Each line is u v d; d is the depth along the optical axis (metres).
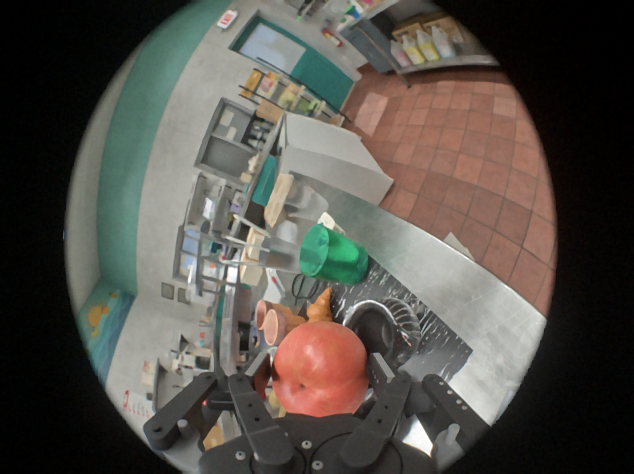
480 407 0.087
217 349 1.745
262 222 2.418
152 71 1.045
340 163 1.113
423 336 0.197
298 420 0.053
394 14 0.851
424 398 0.061
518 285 0.443
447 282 0.192
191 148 1.803
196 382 0.065
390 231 0.299
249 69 1.657
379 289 0.286
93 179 1.043
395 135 1.432
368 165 1.244
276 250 0.442
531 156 0.384
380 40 1.117
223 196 2.252
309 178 0.640
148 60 0.919
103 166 1.167
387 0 0.484
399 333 0.148
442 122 0.998
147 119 1.328
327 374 0.092
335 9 1.022
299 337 0.115
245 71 1.651
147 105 1.242
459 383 0.128
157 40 0.820
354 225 0.383
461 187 0.845
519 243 0.474
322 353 0.100
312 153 1.037
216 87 1.601
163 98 1.324
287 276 0.585
